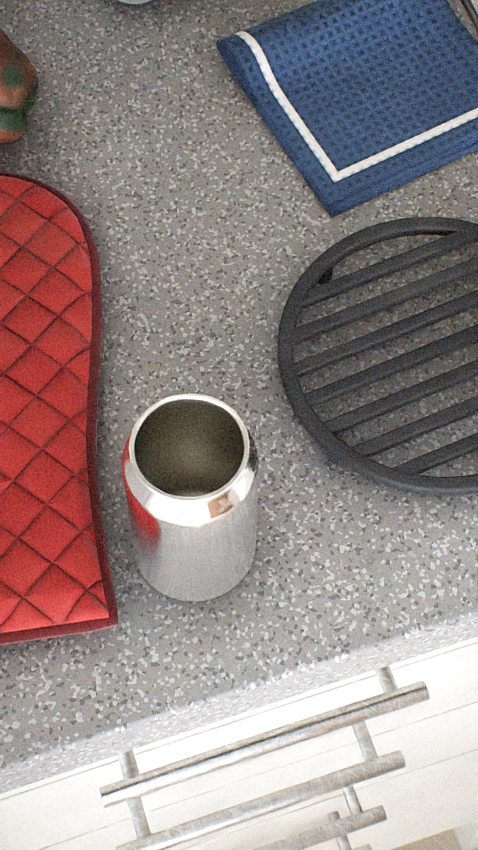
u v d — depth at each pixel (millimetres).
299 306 871
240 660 788
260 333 883
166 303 893
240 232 917
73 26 994
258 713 967
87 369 849
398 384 867
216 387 866
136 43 987
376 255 909
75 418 829
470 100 958
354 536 821
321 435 831
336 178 929
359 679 978
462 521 826
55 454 814
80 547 790
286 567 813
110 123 956
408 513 828
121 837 1113
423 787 1303
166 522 711
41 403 829
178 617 799
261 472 840
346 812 1289
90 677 784
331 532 823
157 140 950
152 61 980
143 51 984
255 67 961
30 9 1001
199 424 761
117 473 839
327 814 1272
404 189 932
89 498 812
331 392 844
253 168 940
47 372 838
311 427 833
